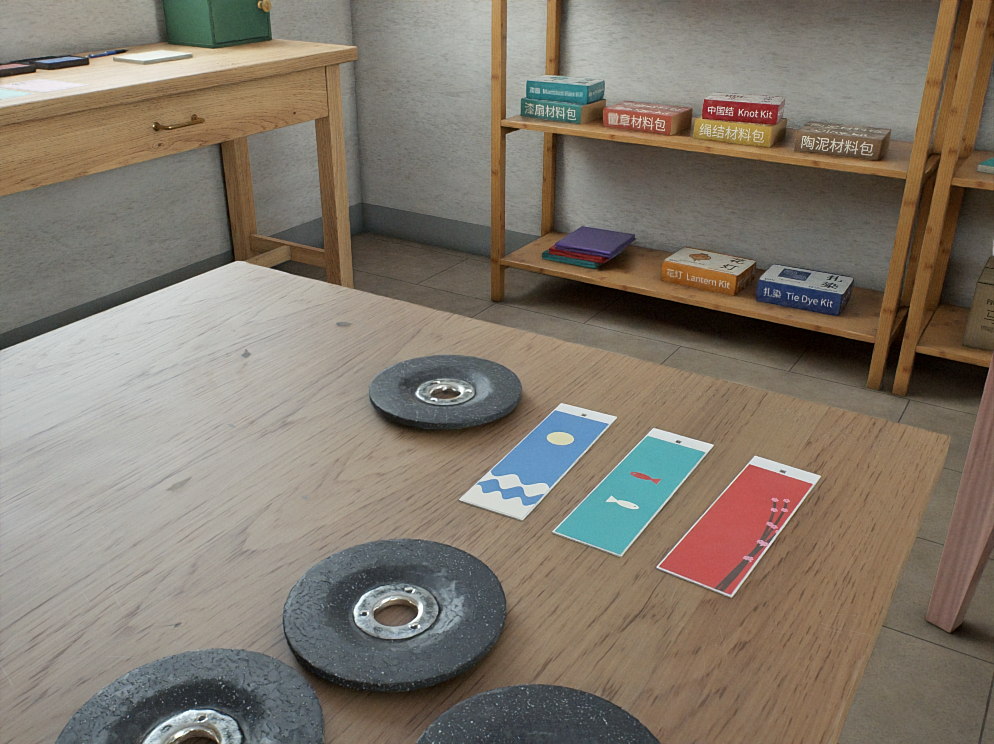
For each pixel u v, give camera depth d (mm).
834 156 2314
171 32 2566
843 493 612
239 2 2547
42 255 2476
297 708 430
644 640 488
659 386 747
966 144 2374
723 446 664
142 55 2322
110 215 2623
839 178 2599
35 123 1891
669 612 507
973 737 1400
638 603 514
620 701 450
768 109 2389
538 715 427
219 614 504
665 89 2763
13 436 672
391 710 444
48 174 1941
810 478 626
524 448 658
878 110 2484
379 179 3445
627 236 2886
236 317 869
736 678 464
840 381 2455
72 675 464
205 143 2265
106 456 648
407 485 618
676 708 446
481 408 690
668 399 728
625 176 2931
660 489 612
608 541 562
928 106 2109
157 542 561
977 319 2276
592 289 3040
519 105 3034
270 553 552
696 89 2715
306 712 428
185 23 2527
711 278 2619
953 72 2331
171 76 2098
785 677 465
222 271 978
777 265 2656
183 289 932
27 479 622
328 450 657
